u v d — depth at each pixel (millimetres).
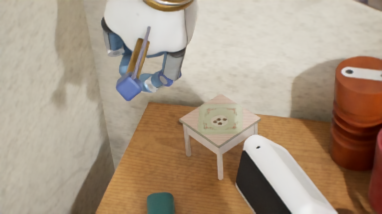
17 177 806
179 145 922
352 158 846
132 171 888
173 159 900
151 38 593
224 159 894
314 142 907
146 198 847
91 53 995
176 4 563
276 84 948
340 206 812
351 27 857
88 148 1024
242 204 828
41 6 819
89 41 982
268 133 928
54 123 895
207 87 984
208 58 950
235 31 909
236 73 954
